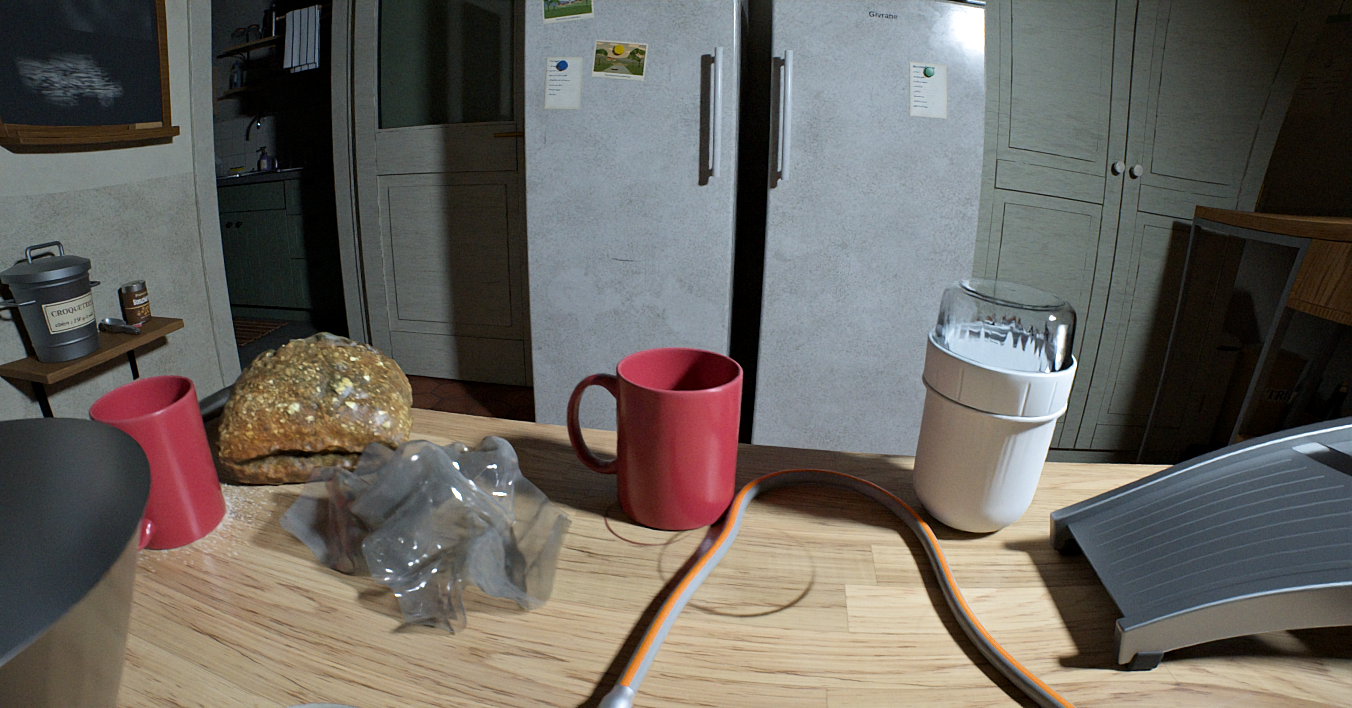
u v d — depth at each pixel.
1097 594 0.312
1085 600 0.309
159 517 0.331
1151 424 1.665
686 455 0.387
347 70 2.391
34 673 0.137
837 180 1.644
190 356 1.684
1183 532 0.287
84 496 0.250
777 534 0.403
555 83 1.693
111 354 1.190
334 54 2.377
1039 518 0.399
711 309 1.818
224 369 1.827
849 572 0.362
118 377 1.395
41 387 1.158
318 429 0.427
